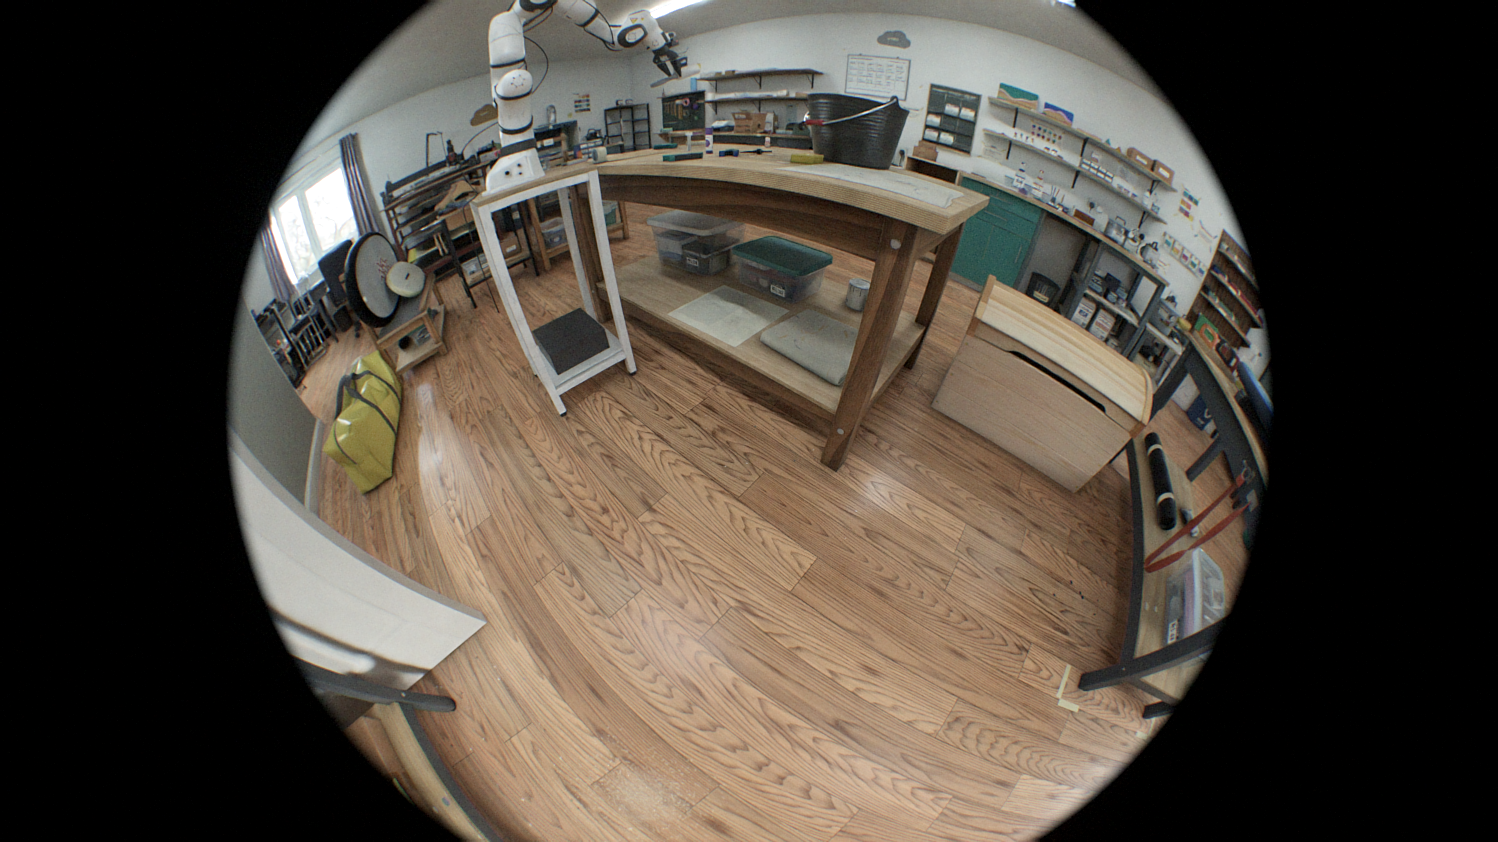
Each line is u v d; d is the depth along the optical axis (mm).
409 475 982
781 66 2396
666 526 966
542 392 1347
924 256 2548
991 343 1022
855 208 591
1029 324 911
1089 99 916
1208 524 685
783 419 1275
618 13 1527
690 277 1561
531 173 750
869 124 710
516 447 1135
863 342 762
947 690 605
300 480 667
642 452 1152
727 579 862
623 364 1481
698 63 2814
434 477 996
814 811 402
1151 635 359
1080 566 787
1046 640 638
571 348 1184
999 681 589
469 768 334
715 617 786
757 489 1067
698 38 2532
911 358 1468
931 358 1584
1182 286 1111
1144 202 1046
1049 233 1925
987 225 1885
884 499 1042
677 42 771
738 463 1134
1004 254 1918
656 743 534
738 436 1214
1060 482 1038
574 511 977
